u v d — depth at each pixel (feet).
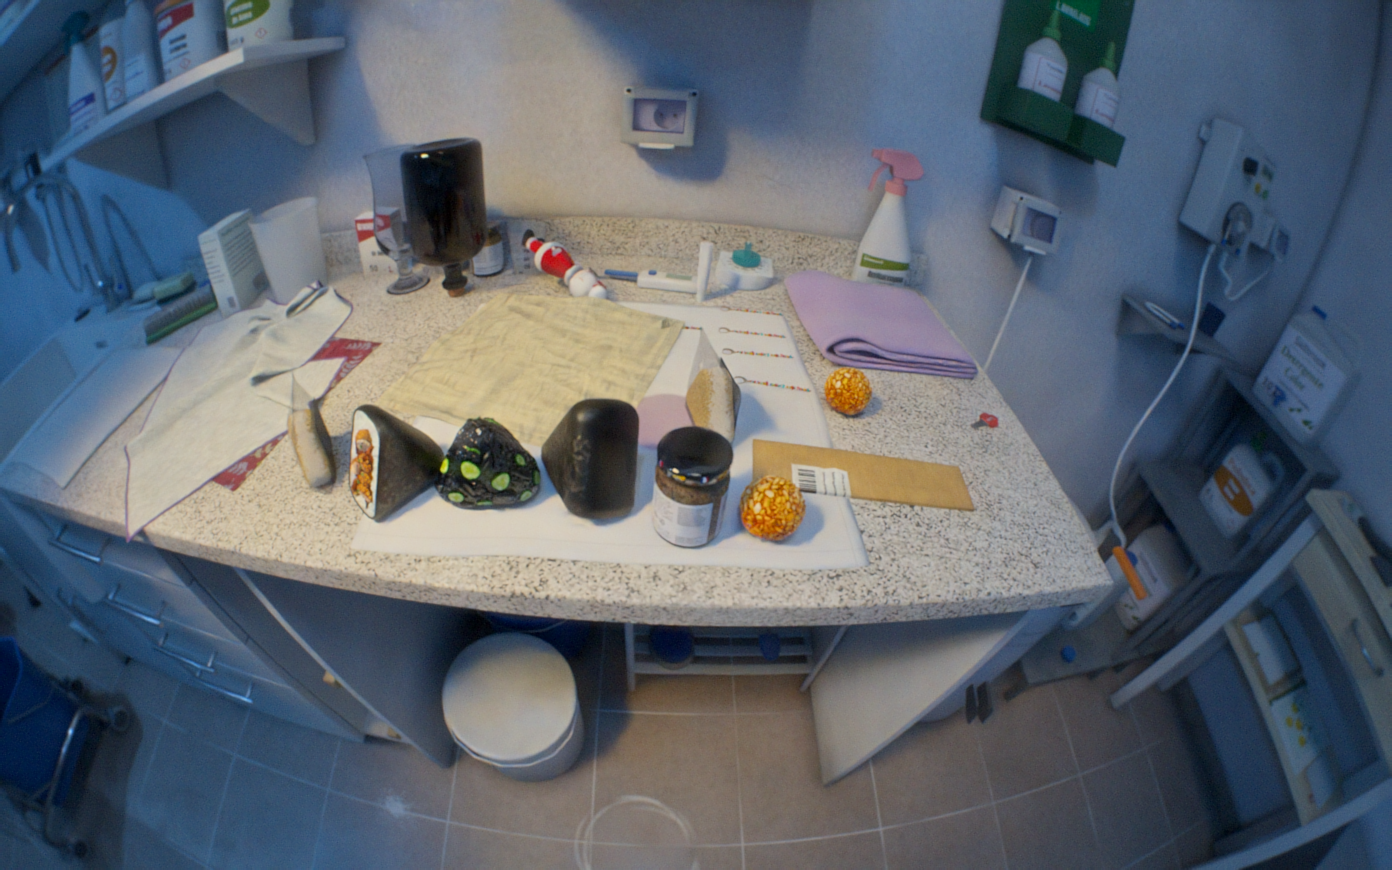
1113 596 3.567
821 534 1.290
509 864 2.632
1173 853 2.417
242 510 1.102
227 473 1.183
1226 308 2.595
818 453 1.501
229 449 1.251
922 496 1.411
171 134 1.578
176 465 1.159
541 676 2.977
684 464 1.072
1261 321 2.619
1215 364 2.973
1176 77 1.571
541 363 1.727
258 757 2.655
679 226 2.435
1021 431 1.747
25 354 2.182
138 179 1.516
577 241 2.462
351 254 2.354
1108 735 3.463
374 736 3.106
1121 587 3.470
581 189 2.325
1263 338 2.731
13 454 0.964
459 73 1.832
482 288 2.159
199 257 2.164
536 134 2.105
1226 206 1.828
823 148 2.202
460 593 1.083
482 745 2.574
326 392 1.518
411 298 2.068
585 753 3.358
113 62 0.850
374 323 1.890
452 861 2.555
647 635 4.176
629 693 3.771
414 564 1.090
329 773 2.776
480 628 4.004
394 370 1.647
